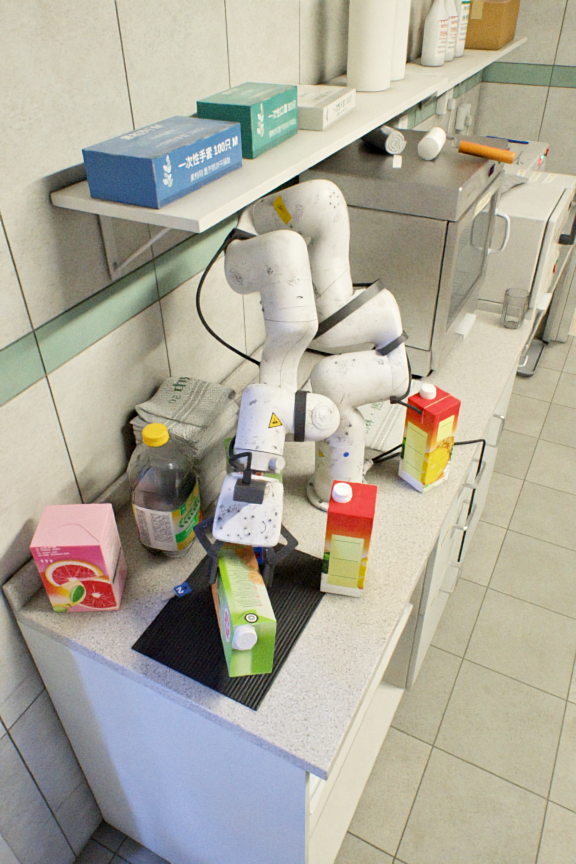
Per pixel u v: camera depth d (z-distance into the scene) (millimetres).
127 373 1213
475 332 1825
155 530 1122
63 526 1023
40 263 957
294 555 1180
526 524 2398
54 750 1341
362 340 1137
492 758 1724
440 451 1263
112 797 1461
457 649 1986
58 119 915
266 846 1159
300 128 1206
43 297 980
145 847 1568
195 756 1076
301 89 1308
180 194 900
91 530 1014
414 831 1587
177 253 1250
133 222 1113
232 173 995
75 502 1181
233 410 1271
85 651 1046
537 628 2041
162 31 1050
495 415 1665
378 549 1191
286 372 1092
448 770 1701
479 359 1711
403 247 1457
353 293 1142
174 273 1259
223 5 1169
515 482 2580
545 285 2003
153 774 1232
